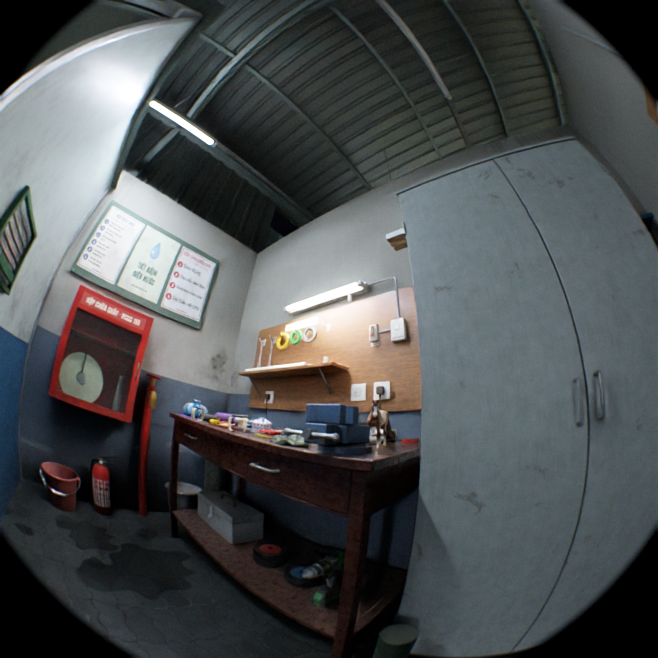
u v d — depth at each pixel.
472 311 0.574
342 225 1.825
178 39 0.463
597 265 0.351
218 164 2.396
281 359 1.666
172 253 1.784
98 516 0.654
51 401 0.791
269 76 1.976
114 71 0.310
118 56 0.247
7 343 0.412
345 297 1.504
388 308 1.276
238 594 0.535
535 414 0.382
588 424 0.282
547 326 0.426
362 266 1.532
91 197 1.039
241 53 1.297
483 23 0.880
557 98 1.365
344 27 1.388
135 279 1.491
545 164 0.503
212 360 1.934
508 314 0.505
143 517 0.952
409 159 3.111
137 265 1.515
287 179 3.434
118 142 0.909
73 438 0.850
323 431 0.530
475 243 0.626
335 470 0.520
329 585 0.482
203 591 0.478
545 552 0.190
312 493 0.527
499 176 0.623
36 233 0.466
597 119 0.393
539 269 0.475
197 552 0.809
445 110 2.288
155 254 1.654
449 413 0.520
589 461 0.238
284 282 2.028
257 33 1.389
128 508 0.962
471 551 0.316
